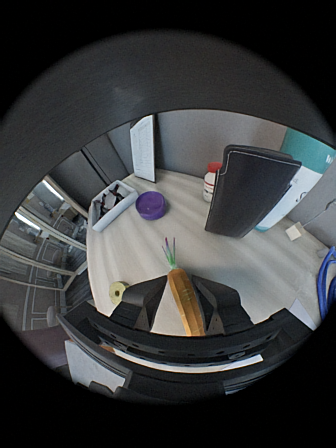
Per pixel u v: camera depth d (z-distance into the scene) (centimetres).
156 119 19.0
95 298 11.0
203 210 17.8
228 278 8.9
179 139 20.6
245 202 5.9
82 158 54.5
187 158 24.4
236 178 5.1
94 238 22.7
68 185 56.9
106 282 13.2
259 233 10.6
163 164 36.3
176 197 22.8
